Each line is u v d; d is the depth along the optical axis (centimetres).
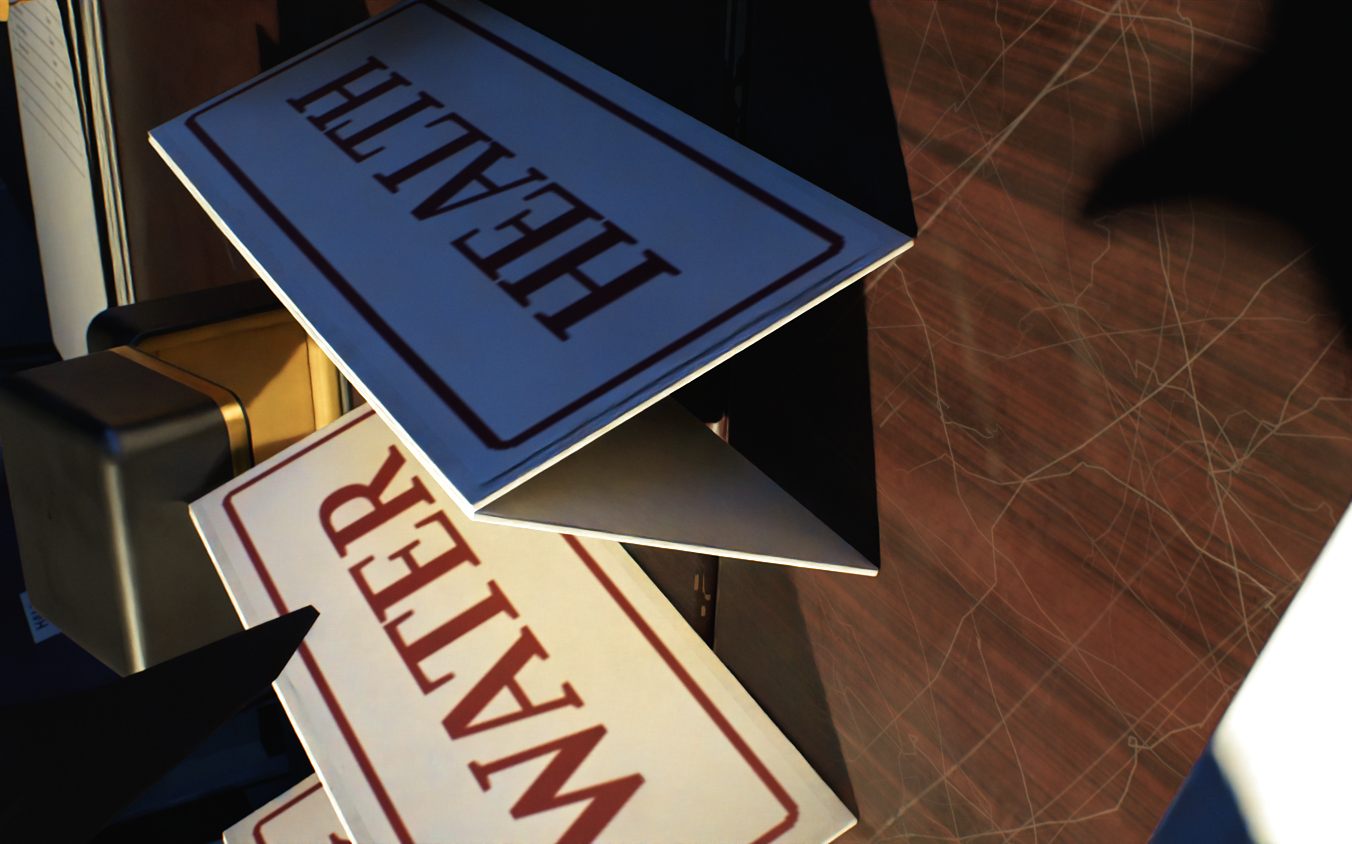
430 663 34.4
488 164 30.0
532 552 36.2
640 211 27.0
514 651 34.0
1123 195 20.4
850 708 28.5
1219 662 20.4
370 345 26.1
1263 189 18.4
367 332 26.5
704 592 32.9
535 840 30.2
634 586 34.5
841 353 26.7
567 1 33.2
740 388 29.9
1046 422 22.5
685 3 29.1
